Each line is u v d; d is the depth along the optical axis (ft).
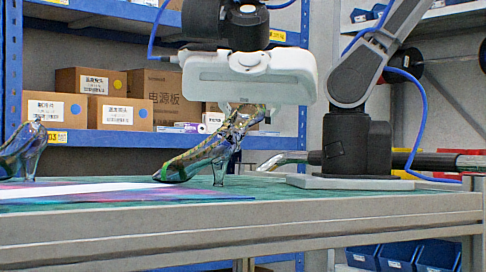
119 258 1.762
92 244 1.688
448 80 8.907
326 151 2.895
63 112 6.809
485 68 7.581
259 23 2.939
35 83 8.048
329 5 10.565
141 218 1.779
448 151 7.860
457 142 8.787
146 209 1.788
